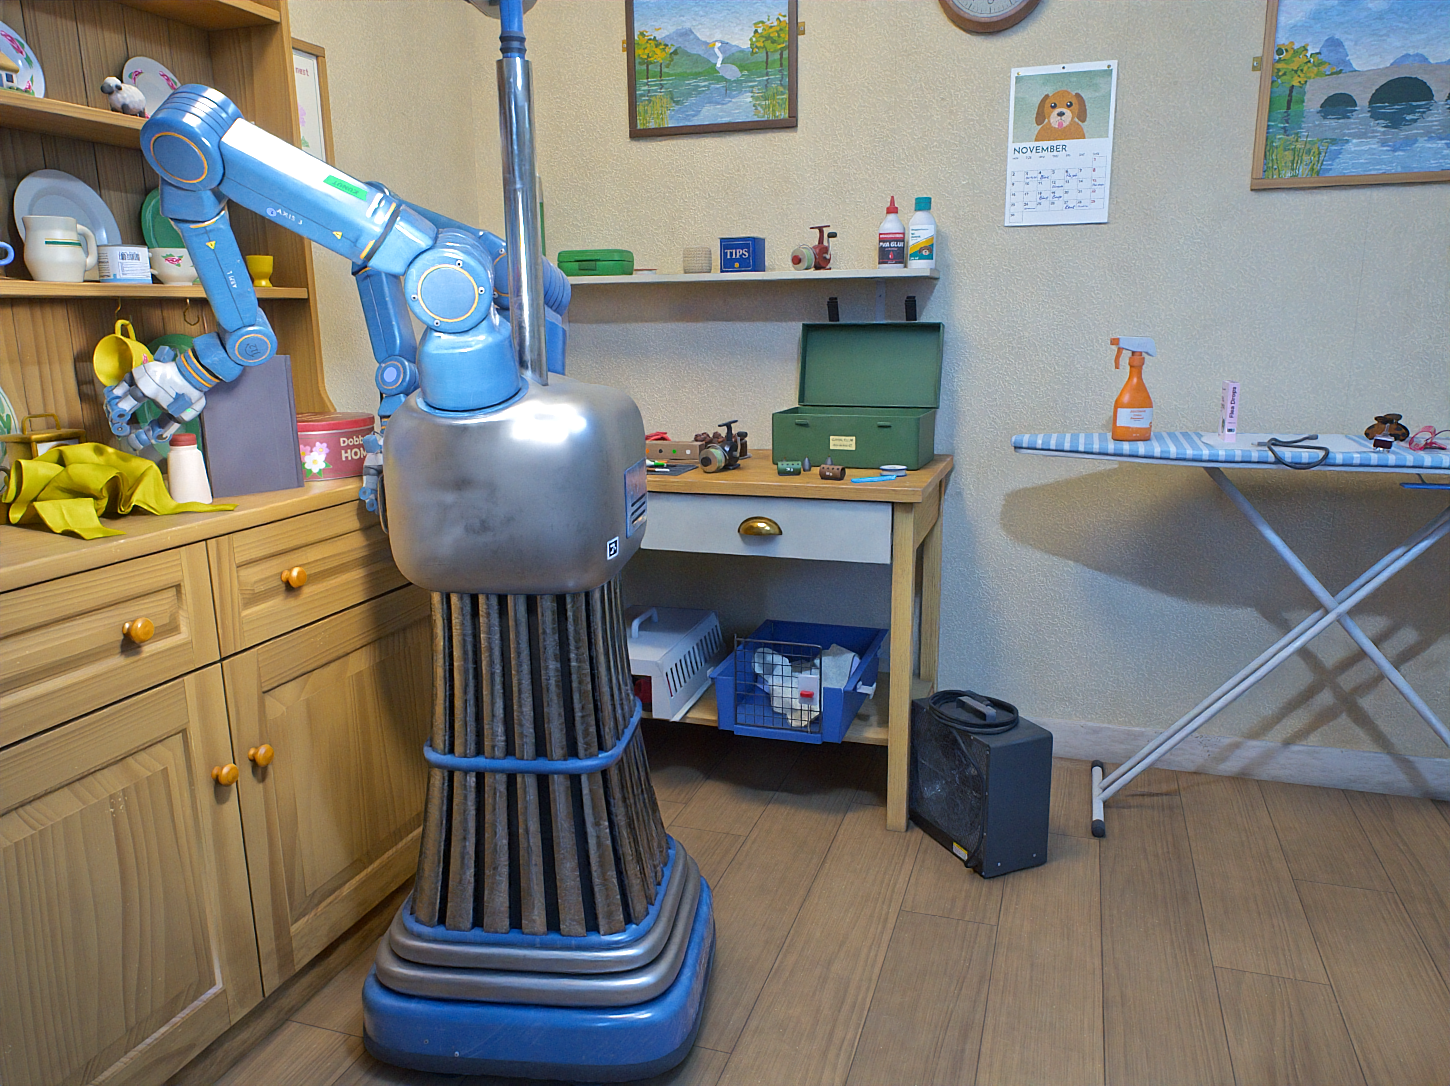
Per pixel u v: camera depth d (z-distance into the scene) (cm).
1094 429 260.3
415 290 134.7
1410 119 226.0
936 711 225.8
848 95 261.4
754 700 243.7
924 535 247.3
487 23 286.6
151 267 180.9
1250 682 233.1
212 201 131.9
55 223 158.2
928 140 257.9
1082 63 243.4
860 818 246.9
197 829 155.1
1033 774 218.9
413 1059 160.8
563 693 158.2
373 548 189.7
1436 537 215.7
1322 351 241.2
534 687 158.1
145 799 145.5
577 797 160.7
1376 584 221.0
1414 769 252.9
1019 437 239.0
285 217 130.7
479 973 160.2
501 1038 158.4
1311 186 233.5
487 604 154.0
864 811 250.4
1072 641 273.3
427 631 208.2
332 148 238.1
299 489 177.7
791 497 230.6
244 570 161.2
